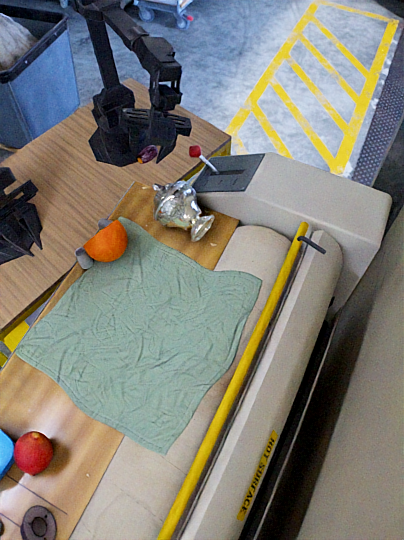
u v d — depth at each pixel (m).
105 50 1.019
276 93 2.719
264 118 2.587
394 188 1.229
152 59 0.772
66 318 0.896
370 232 0.891
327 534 0.639
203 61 2.911
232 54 2.957
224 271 0.924
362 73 2.852
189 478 0.637
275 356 0.761
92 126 1.296
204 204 1.046
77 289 0.931
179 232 1.009
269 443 0.719
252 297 0.879
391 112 2.633
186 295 0.923
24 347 0.861
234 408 0.804
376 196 0.942
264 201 0.938
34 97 2.015
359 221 0.906
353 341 1.175
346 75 2.836
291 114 2.609
